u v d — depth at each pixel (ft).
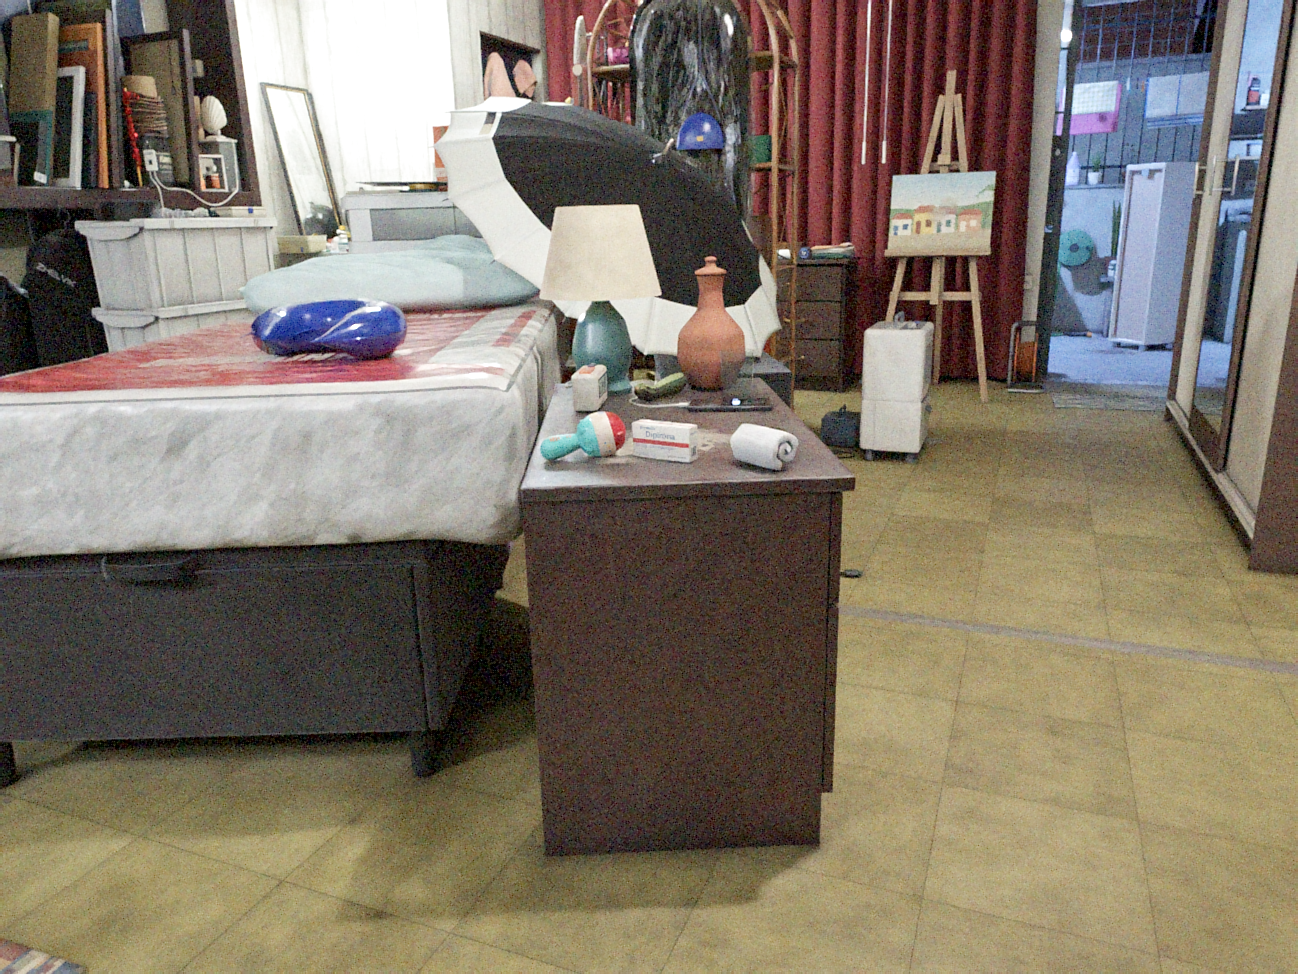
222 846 4.856
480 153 9.027
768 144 12.258
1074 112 21.327
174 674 5.040
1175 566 8.283
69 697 5.073
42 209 11.761
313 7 16.725
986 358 17.354
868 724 5.850
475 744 5.747
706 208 9.696
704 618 4.379
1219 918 4.179
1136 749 5.501
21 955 4.139
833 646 4.450
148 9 13.984
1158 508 9.891
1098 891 4.365
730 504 4.228
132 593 4.908
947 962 3.976
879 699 6.149
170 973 4.031
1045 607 7.502
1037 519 9.645
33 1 12.411
